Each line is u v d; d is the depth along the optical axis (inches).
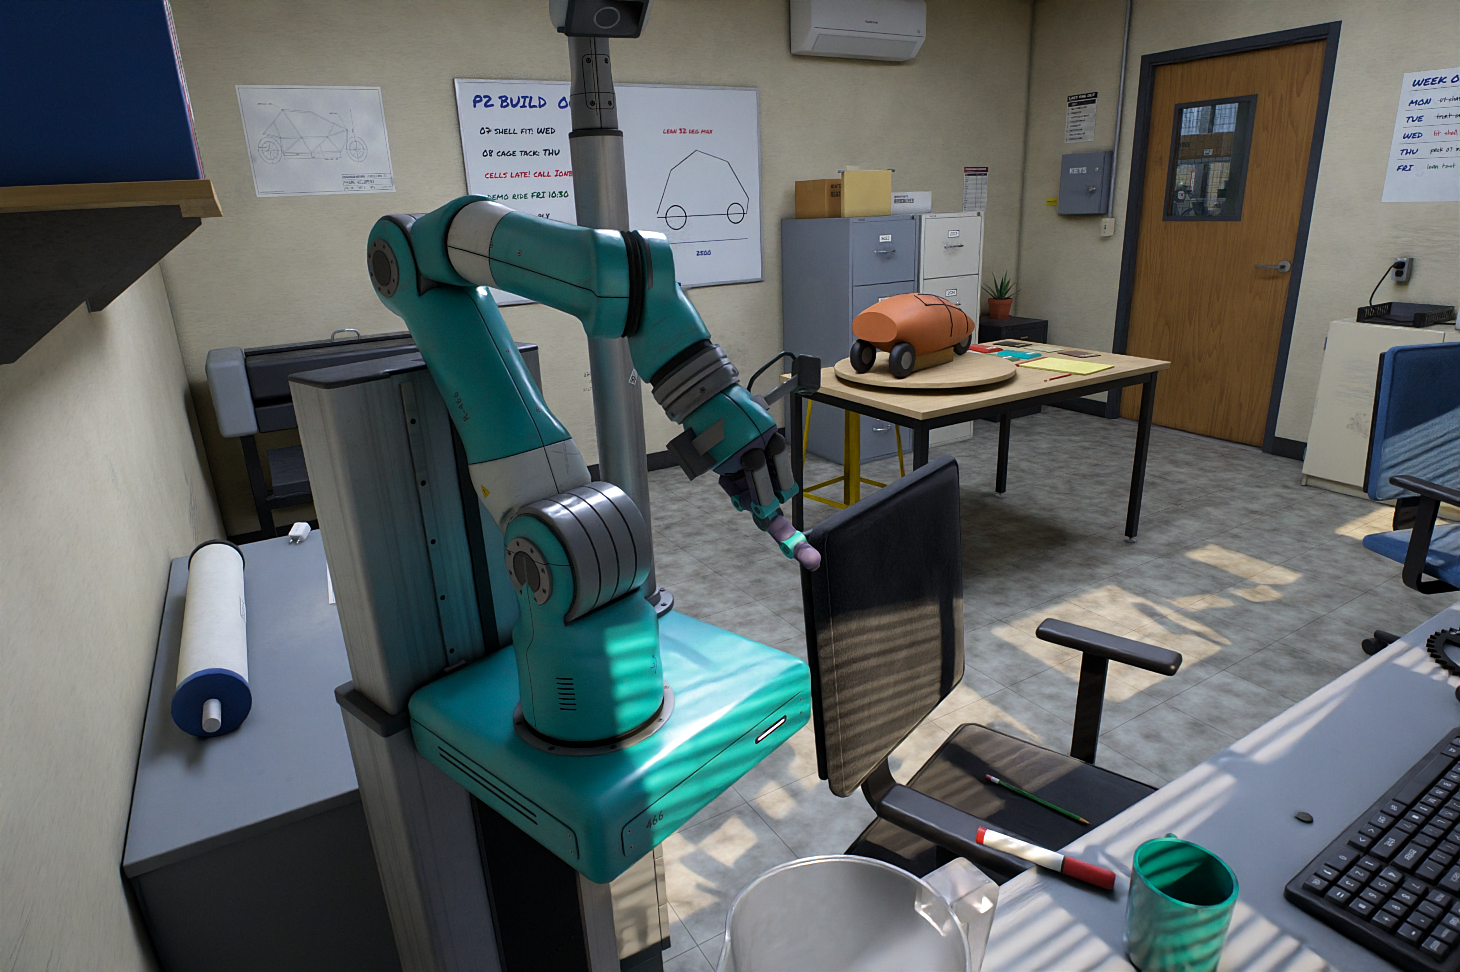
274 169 132.66
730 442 21.62
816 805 78.60
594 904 42.07
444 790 33.62
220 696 48.38
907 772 82.57
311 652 58.21
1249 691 92.84
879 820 51.51
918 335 109.96
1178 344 191.02
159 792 44.01
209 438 137.98
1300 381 167.49
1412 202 144.88
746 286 182.86
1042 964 28.40
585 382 169.64
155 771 45.77
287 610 64.81
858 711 46.90
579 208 31.34
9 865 26.99
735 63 167.90
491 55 144.57
